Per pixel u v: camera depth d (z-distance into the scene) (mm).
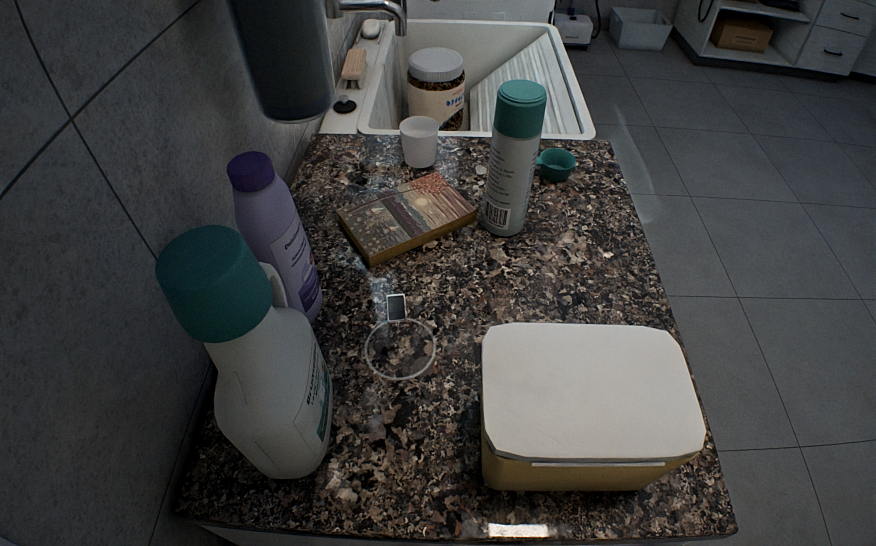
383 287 576
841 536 1122
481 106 1265
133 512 358
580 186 712
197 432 471
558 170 692
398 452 441
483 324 540
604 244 629
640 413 344
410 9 1699
